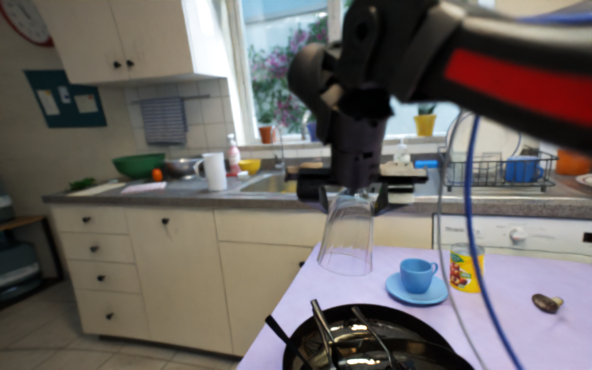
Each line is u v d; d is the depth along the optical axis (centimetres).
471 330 68.8
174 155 213.2
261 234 136.4
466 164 27.5
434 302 75.4
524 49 18.2
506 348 26.6
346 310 71.1
